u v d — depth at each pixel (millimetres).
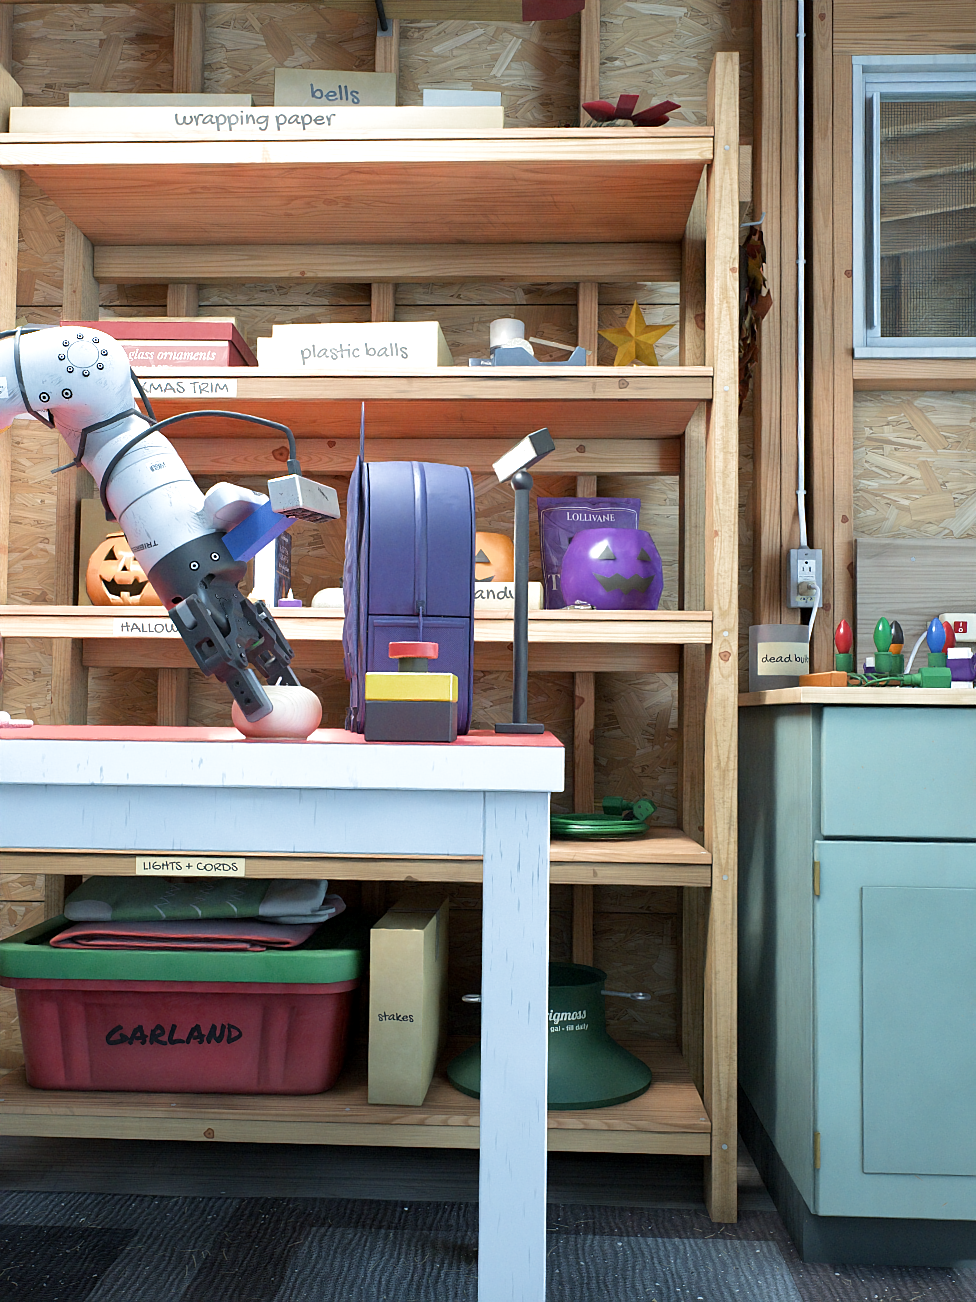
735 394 1803
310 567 2364
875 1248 1616
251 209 2113
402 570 1203
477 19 2292
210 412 933
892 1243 1616
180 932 1863
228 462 2251
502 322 2189
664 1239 1685
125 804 865
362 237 2231
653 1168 1960
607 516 2178
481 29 2404
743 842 2116
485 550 1993
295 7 2423
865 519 2321
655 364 2032
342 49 2414
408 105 2403
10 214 1927
